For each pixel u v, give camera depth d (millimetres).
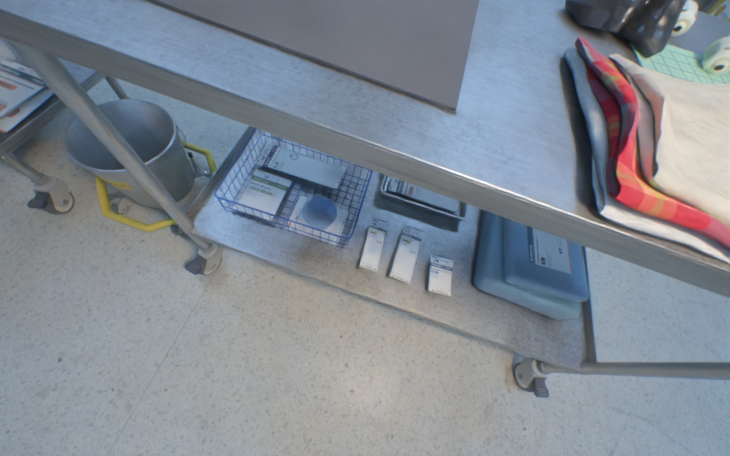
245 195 863
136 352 901
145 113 950
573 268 799
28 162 1122
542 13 446
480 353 1077
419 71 318
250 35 300
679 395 1131
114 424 815
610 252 293
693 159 305
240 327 982
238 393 897
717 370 537
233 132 1354
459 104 310
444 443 927
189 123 1335
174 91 285
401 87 300
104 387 849
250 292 1039
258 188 881
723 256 262
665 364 619
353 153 283
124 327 926
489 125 302
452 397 993
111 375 865
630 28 427
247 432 857
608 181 260
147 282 998
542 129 314
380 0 374
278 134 293
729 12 2099
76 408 817
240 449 836
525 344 815
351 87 293
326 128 265
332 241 806
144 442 809
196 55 277
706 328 1295
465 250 923
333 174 932
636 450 1014
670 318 1287
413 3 385
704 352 1238
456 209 974
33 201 953
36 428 785
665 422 1075
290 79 284
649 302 1308
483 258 853
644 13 421
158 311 963
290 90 277
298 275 1097
